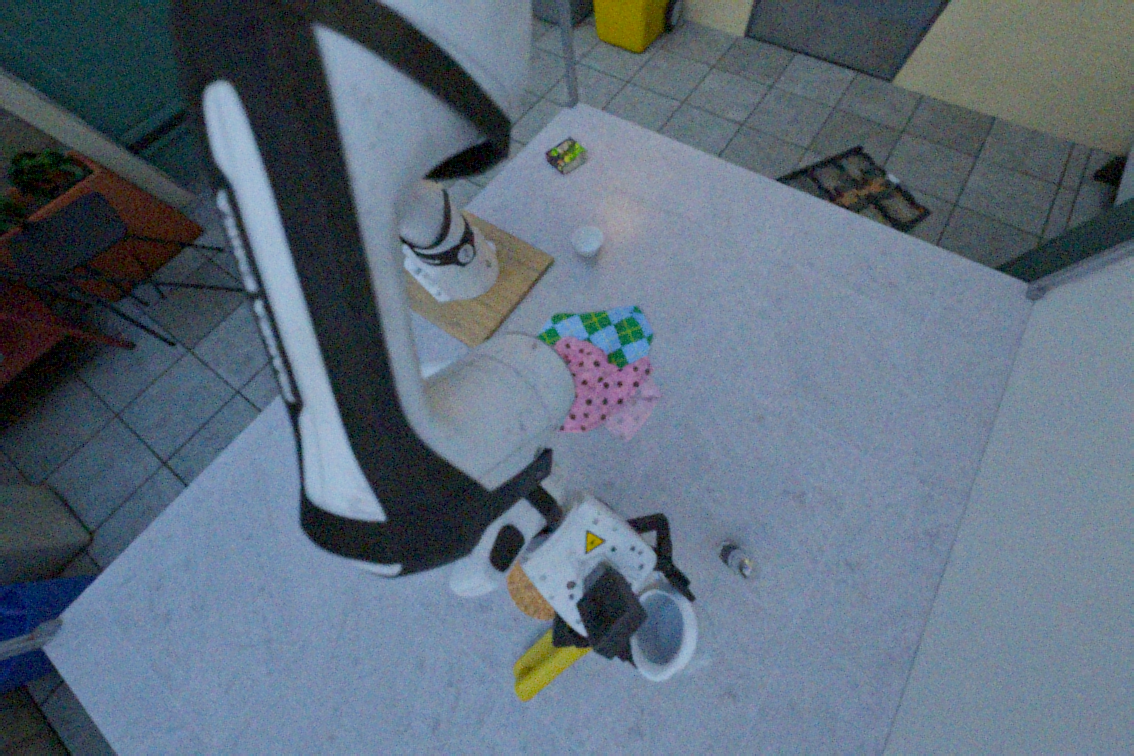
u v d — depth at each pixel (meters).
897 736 0.456
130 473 1.420
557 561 0.287
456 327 0.685
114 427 1.491
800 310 0.682
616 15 2.030
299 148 0.095
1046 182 1.702
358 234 0.109
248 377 1.541
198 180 1.973
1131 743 0.300
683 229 0.761
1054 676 0.363
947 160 1.776
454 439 0.156
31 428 1.506
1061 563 0.410
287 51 0.090
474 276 0.666
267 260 0.110
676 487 0.583
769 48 2.135
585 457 0.606
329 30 0.095
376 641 0.528
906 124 1.874
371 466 0.130
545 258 0.731
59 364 1.609
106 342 1.531
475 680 0.507
